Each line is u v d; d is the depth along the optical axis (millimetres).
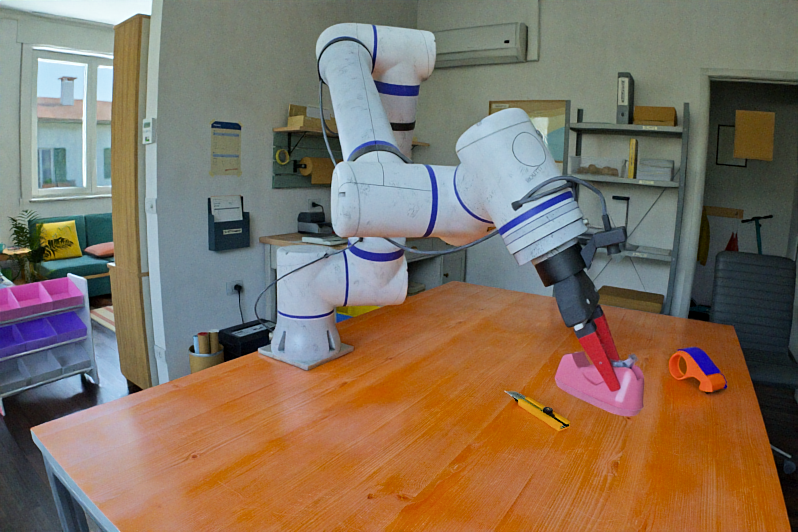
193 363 2400
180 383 1094
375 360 1322
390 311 1807
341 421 977
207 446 840
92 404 2410
